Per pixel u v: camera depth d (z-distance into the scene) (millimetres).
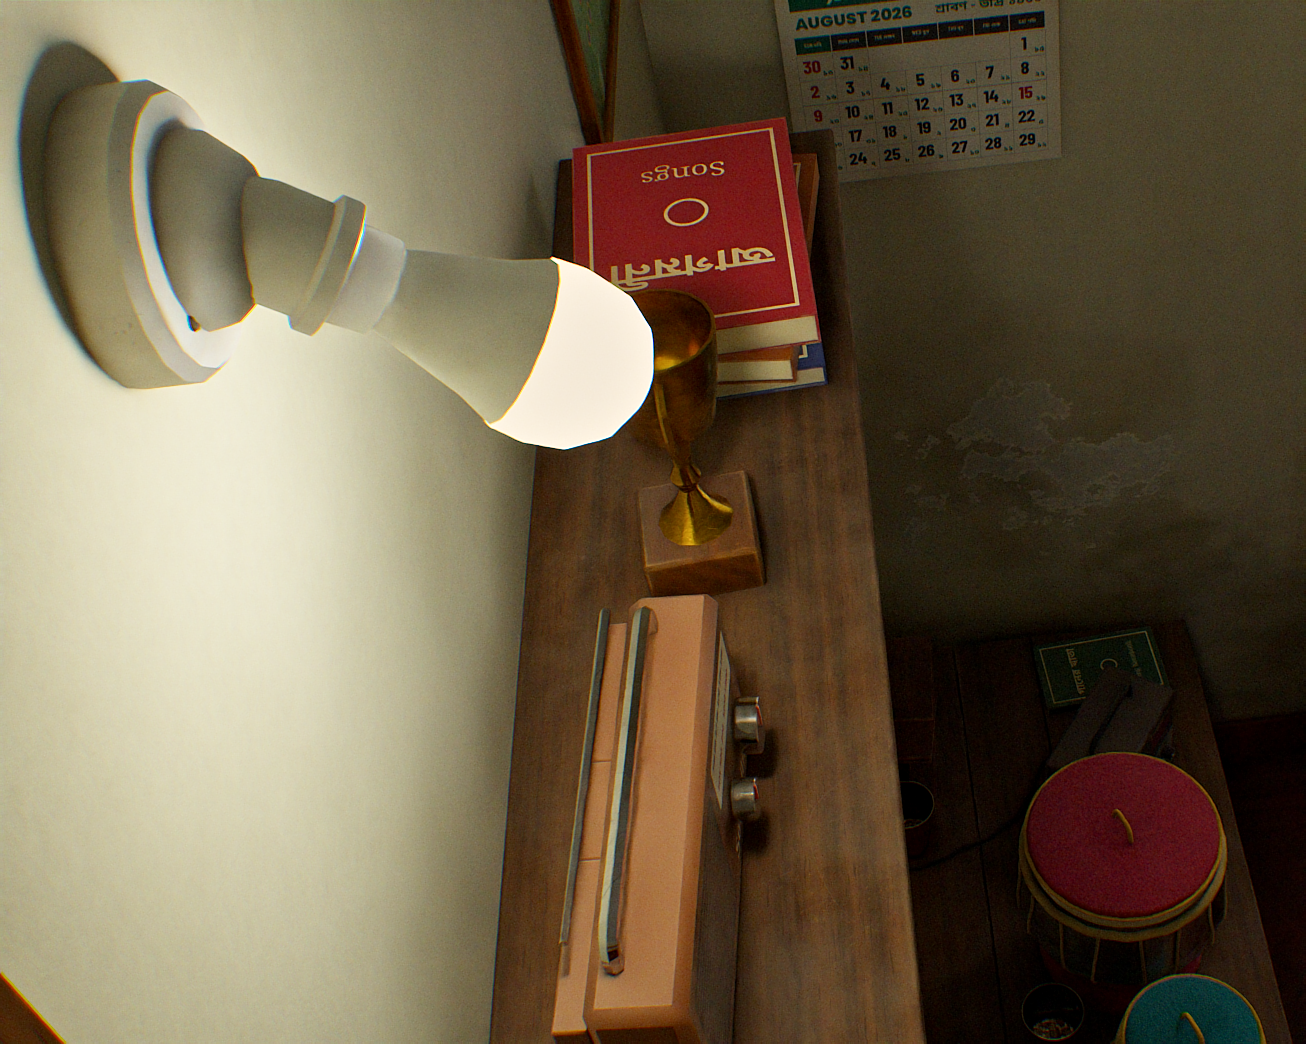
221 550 589
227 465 603
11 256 467
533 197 1220
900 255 2287
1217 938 2447
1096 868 2195
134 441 531
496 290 554
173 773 531
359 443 756
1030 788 2637
